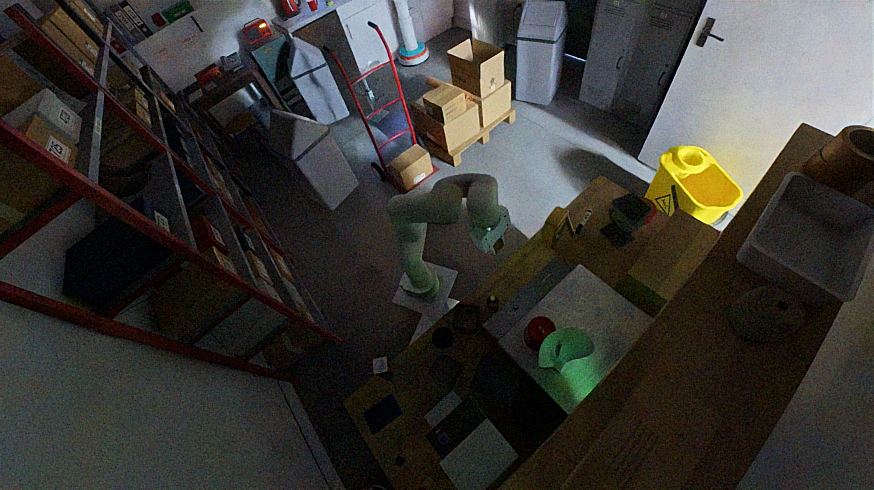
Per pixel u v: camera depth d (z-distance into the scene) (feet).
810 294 1.344
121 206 2.535
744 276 1.545
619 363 1.466
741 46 4.542
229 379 4.649
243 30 9.172
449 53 7.768
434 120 7.957
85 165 2.470
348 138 10.374
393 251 7.641
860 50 3.414
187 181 6.091
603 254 3.563
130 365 3.168
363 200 8.722
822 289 1.262
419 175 8.502
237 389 4.652
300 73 9.261
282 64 10.057
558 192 7.647
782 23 3.942
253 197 9.061
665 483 1.153
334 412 5.925
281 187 9.731
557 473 1.285
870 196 1.609
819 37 3.692
